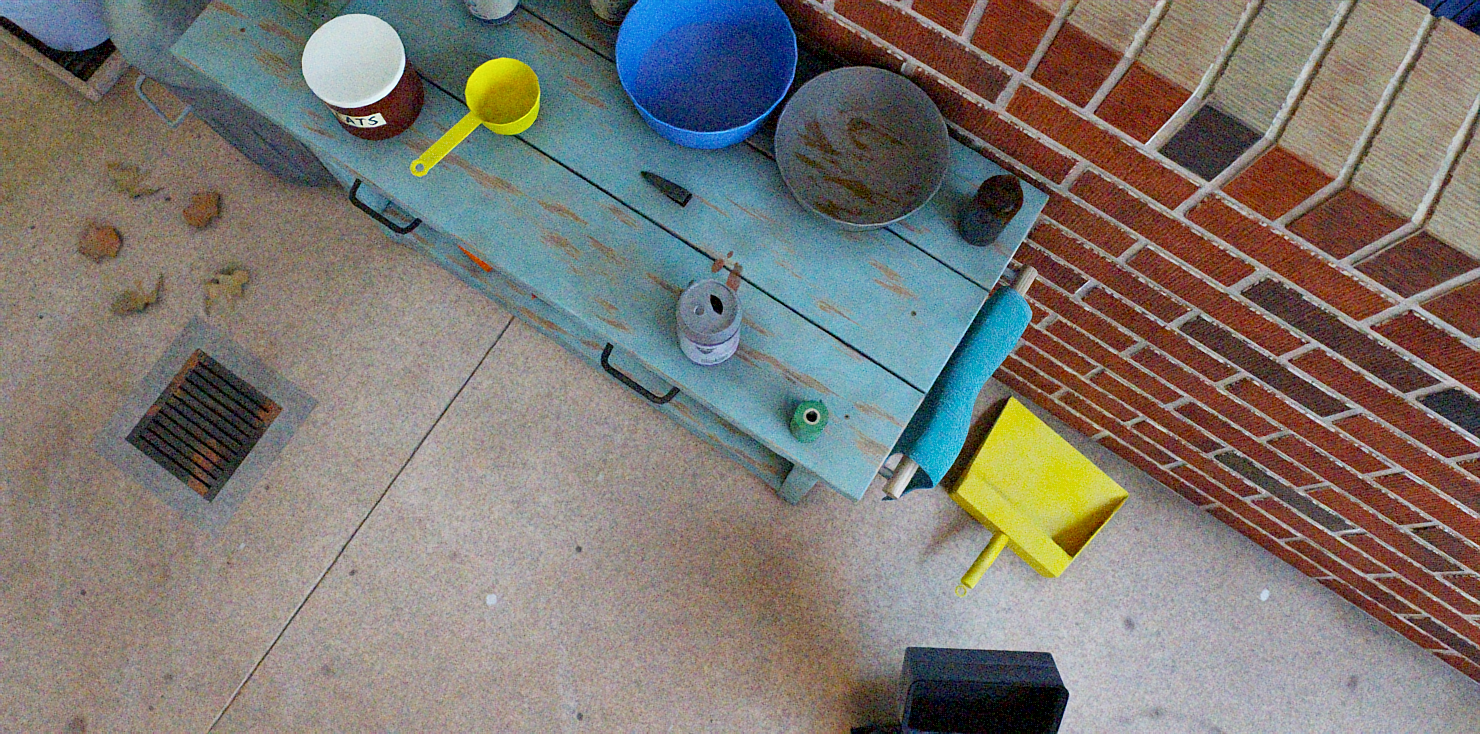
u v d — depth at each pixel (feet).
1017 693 4.276
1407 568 4.408
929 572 5.221
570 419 5.403
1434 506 3.805
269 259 5.609
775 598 5.189
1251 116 2.677
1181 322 3.777
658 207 3.510
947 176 3.541
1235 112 2.680
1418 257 2.708
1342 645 5.139
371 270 5.595
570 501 5.301
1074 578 5.216
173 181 5.718
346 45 3.339
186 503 5.289
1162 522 5.285
